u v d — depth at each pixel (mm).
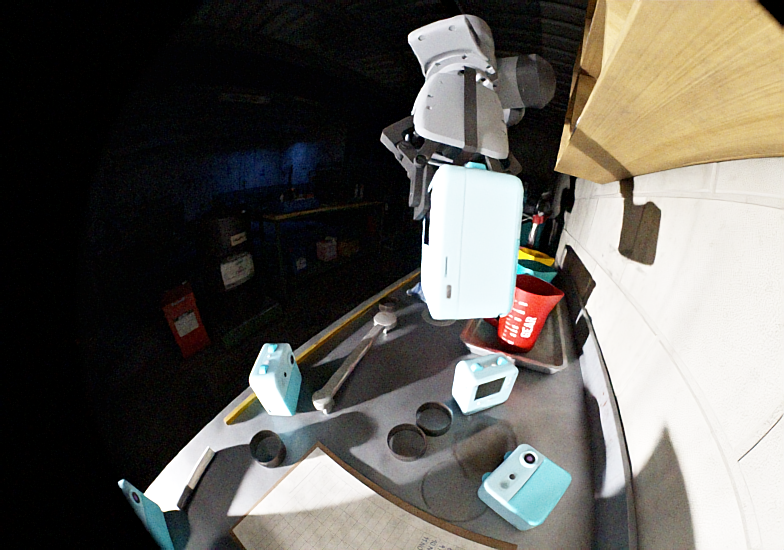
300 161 4854
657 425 210
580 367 537
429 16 866
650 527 117
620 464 225
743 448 73
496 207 124
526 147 3851
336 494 185
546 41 1013
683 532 74
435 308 129
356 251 3055
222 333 1156
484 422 360
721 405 122
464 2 677
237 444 168
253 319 1327
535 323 504
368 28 928
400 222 6153
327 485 191
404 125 161
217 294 1014
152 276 1100
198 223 736
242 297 1226
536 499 201
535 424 368
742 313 126
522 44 1149
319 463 214
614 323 454
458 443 314
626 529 135
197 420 519
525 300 479
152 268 1221
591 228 827
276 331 1491
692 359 191
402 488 227
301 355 374
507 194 123
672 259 279
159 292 1014
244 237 1148
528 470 240
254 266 1362
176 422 379
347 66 1659
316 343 418
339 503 175
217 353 1006
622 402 320
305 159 4793
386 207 3162
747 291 123
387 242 4321
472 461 288
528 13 719
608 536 152
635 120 187
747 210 120
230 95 1103
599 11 129
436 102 159
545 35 944
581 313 666
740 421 90
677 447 157
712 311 175
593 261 723
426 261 163
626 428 276
